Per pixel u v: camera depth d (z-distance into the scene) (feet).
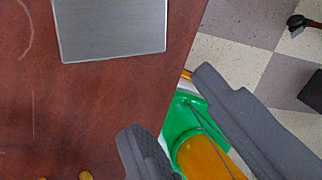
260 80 4.553
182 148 3.101
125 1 0.709
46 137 0.838
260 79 4.542
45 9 0.681
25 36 0.690
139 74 0.866
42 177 0.883
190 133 3.159
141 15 0.742
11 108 0.758
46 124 0.819
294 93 5.051
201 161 2.839
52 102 0.795
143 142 0.384
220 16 3.684
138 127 0.413
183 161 3.022
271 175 0.255
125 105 0.898
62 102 0.807
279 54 4.449
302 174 0.240
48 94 0.779
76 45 0.710
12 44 0.688
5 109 0.753
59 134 0.850
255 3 3.815
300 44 4.531
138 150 0.361
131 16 0.732
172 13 0.817
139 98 0.908
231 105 0.313
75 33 0.696
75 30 0.692
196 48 3.763
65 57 0.713
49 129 0.830
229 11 3.705
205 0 0.842
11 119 0.771
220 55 3.986
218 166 2.728
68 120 0.841
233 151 5.128
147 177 0.331
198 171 2.794
